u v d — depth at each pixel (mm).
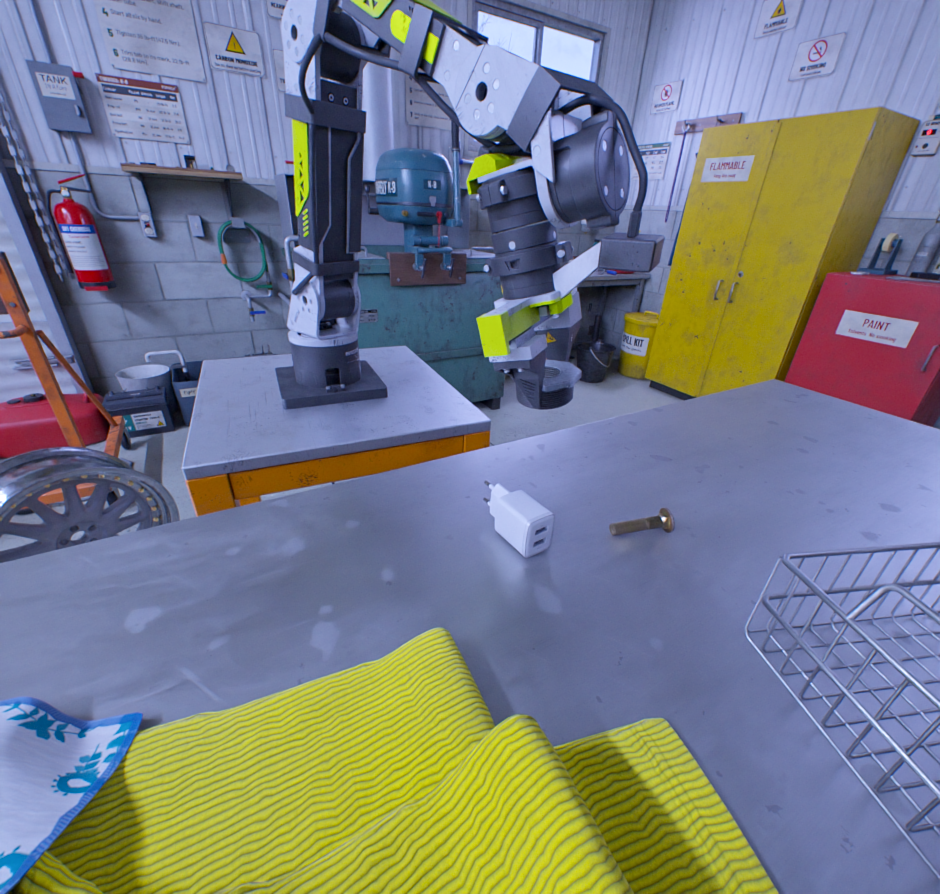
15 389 2308
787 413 667
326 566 341
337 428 555
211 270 2585
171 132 2250
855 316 2238
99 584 315
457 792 199
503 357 385
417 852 187
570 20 2986
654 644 293
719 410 665
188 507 1852
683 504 439
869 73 2353
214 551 350
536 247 376
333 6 397
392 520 395
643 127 3498
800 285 2413
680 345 3104
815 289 2412
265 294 2738
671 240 3505
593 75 3281
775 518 426
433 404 637
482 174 372
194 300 2607
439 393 677
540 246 376
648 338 3434
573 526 400
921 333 2045
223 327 2742
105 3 1967
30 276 2142
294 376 669
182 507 1850
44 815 180
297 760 219
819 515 434
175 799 202
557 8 2918
